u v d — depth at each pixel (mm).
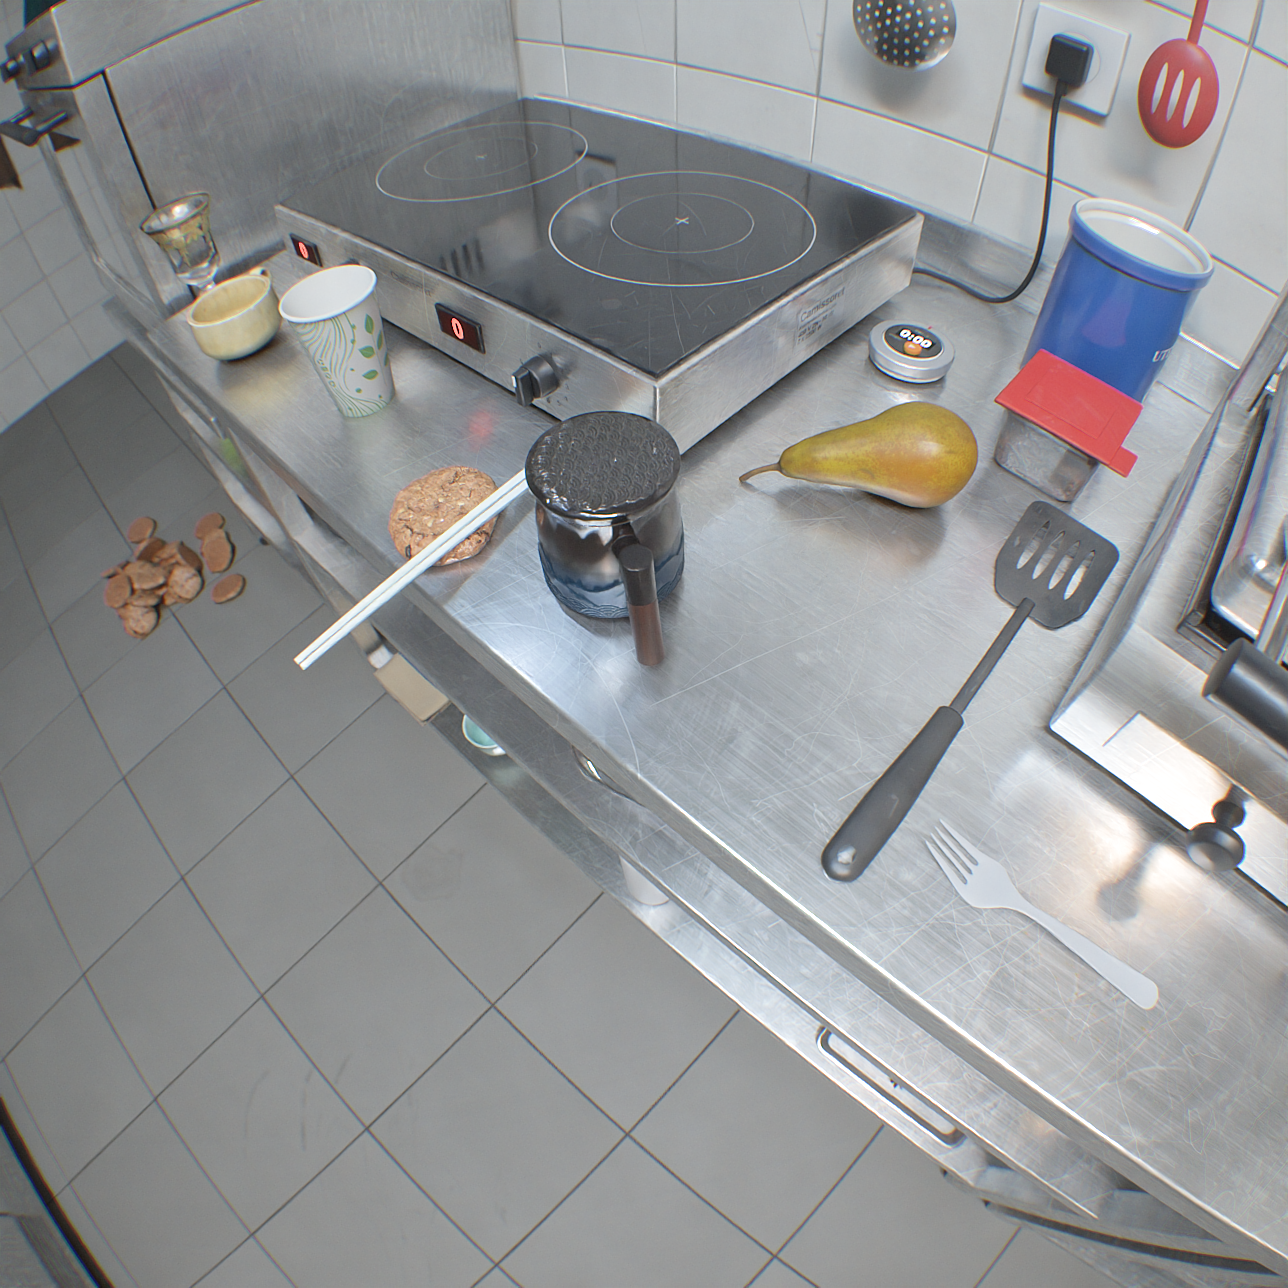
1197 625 324
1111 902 362
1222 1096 297
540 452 407
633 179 622
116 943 1155
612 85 820
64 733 1397
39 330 1966
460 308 543
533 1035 1106
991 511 516
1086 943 346
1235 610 290
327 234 612
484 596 479
